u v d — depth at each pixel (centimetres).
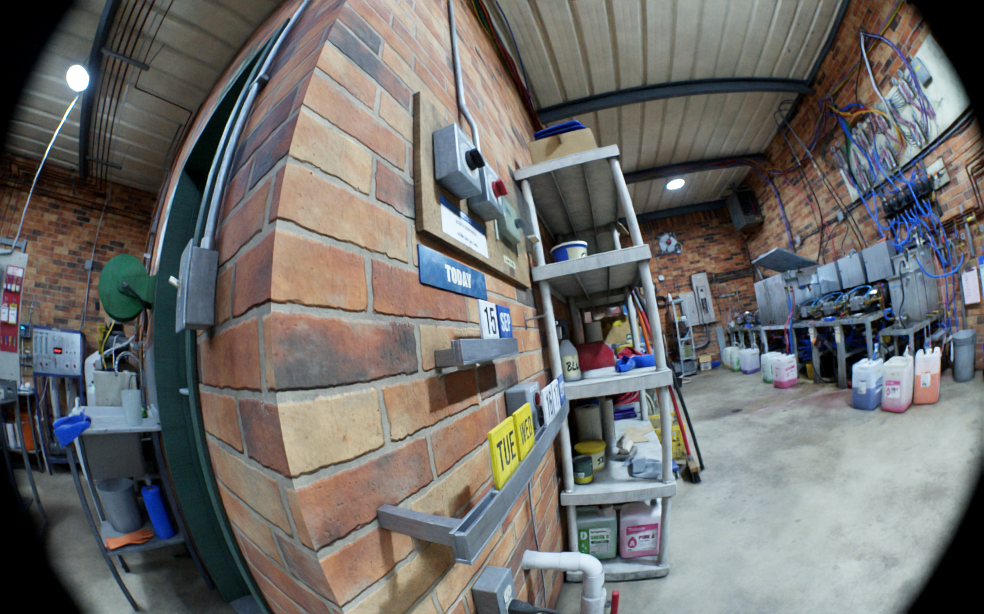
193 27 72.2
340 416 25.0
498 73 152.3
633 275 144.2
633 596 68.6
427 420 37.8
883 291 107.2
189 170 80.1
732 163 351.3
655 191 490.6
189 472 63.4
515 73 193.6
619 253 97.3
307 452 20.4
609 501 88.0
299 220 24.2
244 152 30.5
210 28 83.2
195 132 93.7
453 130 48.8
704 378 417.8
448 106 65.0
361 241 32.4
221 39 100.3
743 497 102.1
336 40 28.3
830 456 84.2
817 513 55.4
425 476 34.3
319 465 21.1
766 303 313.8
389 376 33.0
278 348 20.4
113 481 39.2
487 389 57.6
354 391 27.5
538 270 107.8
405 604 22.5
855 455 66.8
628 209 98.5
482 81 106.2
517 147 146.6
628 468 103.8
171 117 134.3
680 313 550.0
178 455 61.6
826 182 198.1
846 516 39.1
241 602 49.6
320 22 30.9
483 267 67.7
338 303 27.8
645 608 59.9
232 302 24.6
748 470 124.7
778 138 271.1
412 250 42.2
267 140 26.7
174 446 61.3
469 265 60.6
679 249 560.1
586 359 136.2
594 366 134.4
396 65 43.6
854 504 40.4
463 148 50.5
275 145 25.0
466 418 47.7
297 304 23.1
